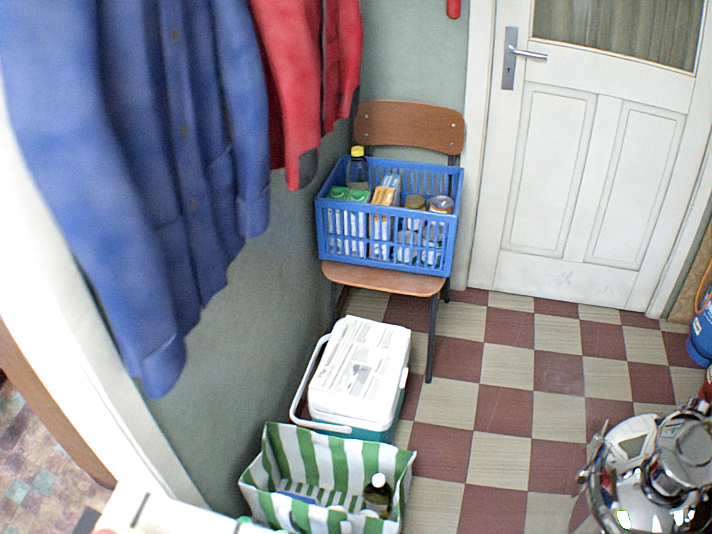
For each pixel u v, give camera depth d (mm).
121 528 421
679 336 1771
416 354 1807
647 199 1587
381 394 1281
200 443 937
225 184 750
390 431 1343
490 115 1584
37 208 458
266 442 1216
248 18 659
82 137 373
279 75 788
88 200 399
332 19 1032
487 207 1810
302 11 767
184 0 553
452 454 1471
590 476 923
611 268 1808
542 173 1665
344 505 1347
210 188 722
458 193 1395
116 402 640
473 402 1625
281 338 1351
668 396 1546
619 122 1459
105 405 628
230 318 1020
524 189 1725
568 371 1695
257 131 740
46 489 1325
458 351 1808
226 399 1043
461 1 1355
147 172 533
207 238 720
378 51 1536
